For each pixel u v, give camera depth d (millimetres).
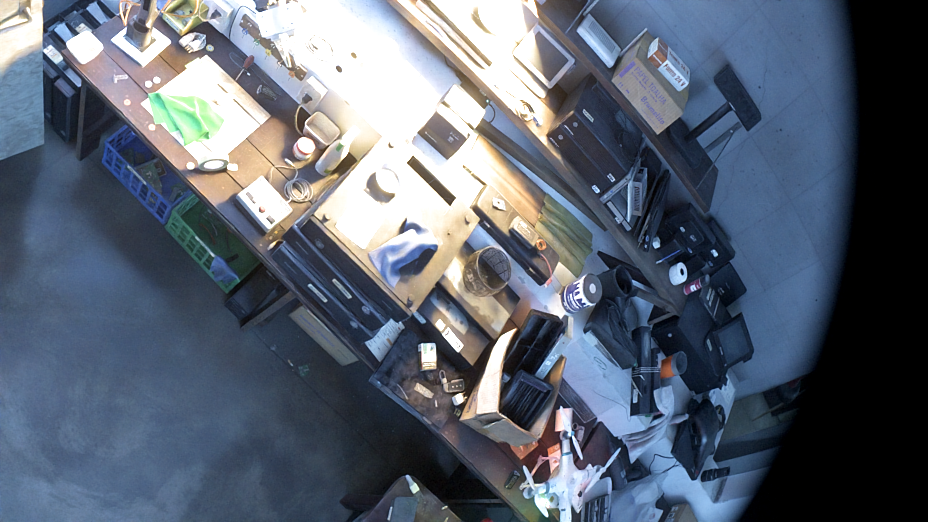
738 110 1302
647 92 1535
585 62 1671
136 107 2195
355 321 1830
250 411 2525
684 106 1460
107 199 2906
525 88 1986
